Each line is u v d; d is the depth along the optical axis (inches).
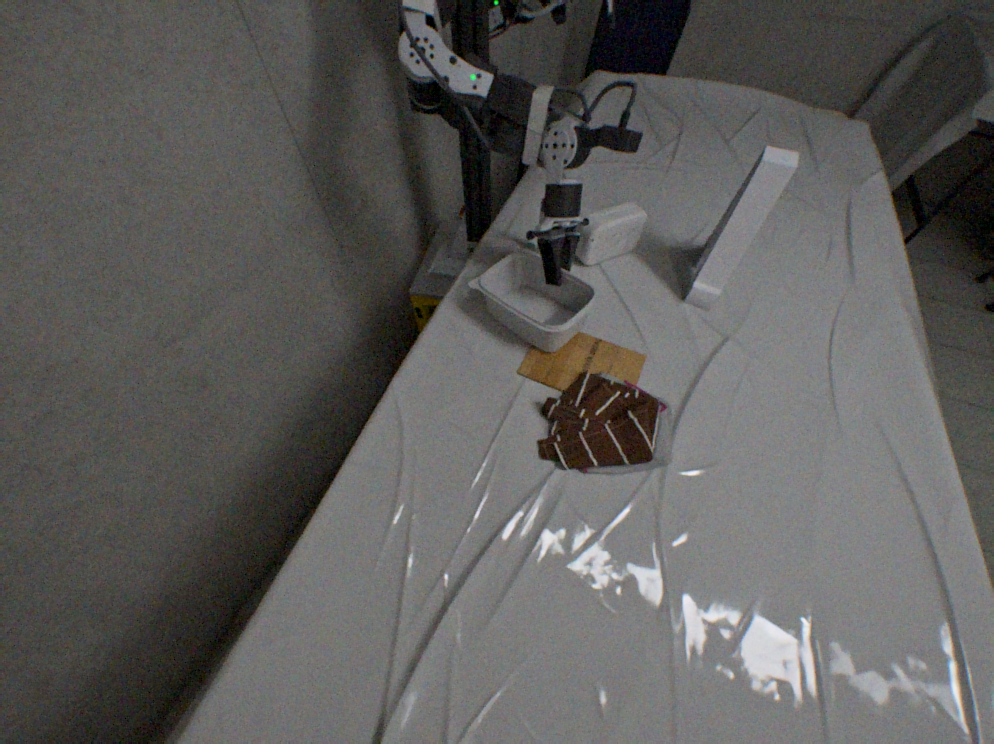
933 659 15.43
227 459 32.59
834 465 19.98
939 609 16.30
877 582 17.02
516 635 15.89
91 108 17.88
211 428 30.04
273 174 27.43
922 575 17.06
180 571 32.11
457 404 21.82
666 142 38.78
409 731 14.23
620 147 18.36
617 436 19.34
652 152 37.75
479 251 29.60
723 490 19.27
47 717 25.99
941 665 15.30
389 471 19.54
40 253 17.99
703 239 30.29
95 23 17.07
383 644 15.69
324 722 14.36
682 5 54.07
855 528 18.28
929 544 17.63
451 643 15.72
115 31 17.73
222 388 29.70
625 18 59.16
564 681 15.07
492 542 17.82
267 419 35.29
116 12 17.55
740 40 76.05
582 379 22.02
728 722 14.42
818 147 38.45
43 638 24.01
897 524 18.31
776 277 27.88
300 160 29.06
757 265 28.63
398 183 41.02
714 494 19.16
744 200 21.61
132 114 19.28
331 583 16.72
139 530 27.43
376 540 17.84
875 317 25.20
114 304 21.36
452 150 48.86
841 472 19.78
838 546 17.83
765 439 20.82
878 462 20.04
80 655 26.61
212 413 29.65
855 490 19.28
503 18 32.12
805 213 32.24
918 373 22.23
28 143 16.50
